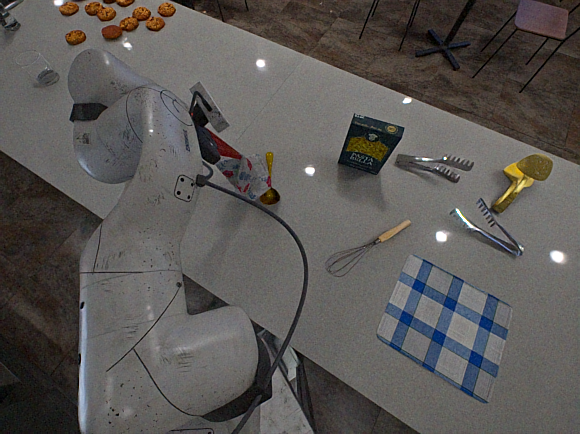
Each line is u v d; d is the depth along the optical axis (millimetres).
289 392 671
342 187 765
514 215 725
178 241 255
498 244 695
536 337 610
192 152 257
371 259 684
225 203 750
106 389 170
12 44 1021
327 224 722
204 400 192
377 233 711
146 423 172
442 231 710
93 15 1083
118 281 196
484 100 2167
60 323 1555
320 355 601
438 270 668
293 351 1362
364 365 593
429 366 588
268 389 224
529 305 636
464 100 2170
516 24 1850
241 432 240
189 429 237
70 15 1083
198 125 418
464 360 591
